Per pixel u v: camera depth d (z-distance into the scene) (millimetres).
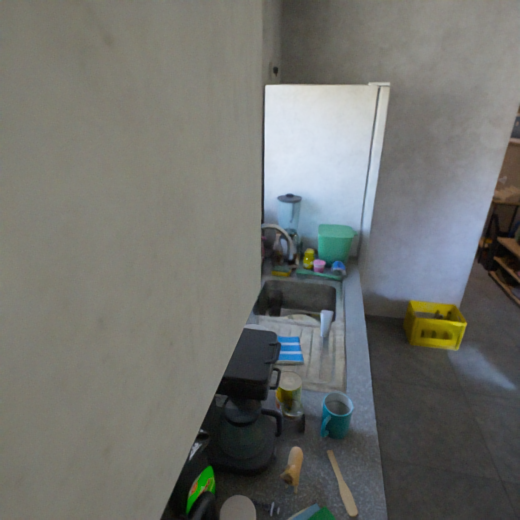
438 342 2584
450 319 2737
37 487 120
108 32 134
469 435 1902
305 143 1811
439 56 2051
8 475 108
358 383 1073
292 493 762
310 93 1702
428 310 2760
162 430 221
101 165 139
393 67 2128
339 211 1928
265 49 1792
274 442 846
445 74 2083
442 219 2458
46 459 124
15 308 105
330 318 1260
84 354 139
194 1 206
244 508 587
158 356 206
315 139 1791
